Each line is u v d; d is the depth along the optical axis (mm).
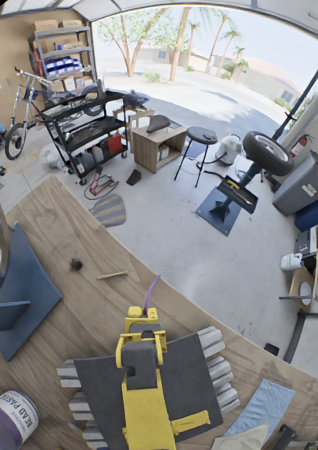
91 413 103
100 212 1277
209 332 210
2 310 122
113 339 205
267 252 1347
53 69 1339
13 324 154
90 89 1667
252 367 197
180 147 1749
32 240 256
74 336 192
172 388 144
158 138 1238
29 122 1867
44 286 209
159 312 241
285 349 866
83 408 104
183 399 135
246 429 112
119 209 1319
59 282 232
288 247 1429
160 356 77
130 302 242
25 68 1018
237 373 191
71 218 299
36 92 1027
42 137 1809
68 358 168
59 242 268
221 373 165
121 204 1336
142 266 277
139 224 1282
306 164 1128
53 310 205
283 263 1260
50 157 1289
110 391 129
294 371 183
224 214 1380
